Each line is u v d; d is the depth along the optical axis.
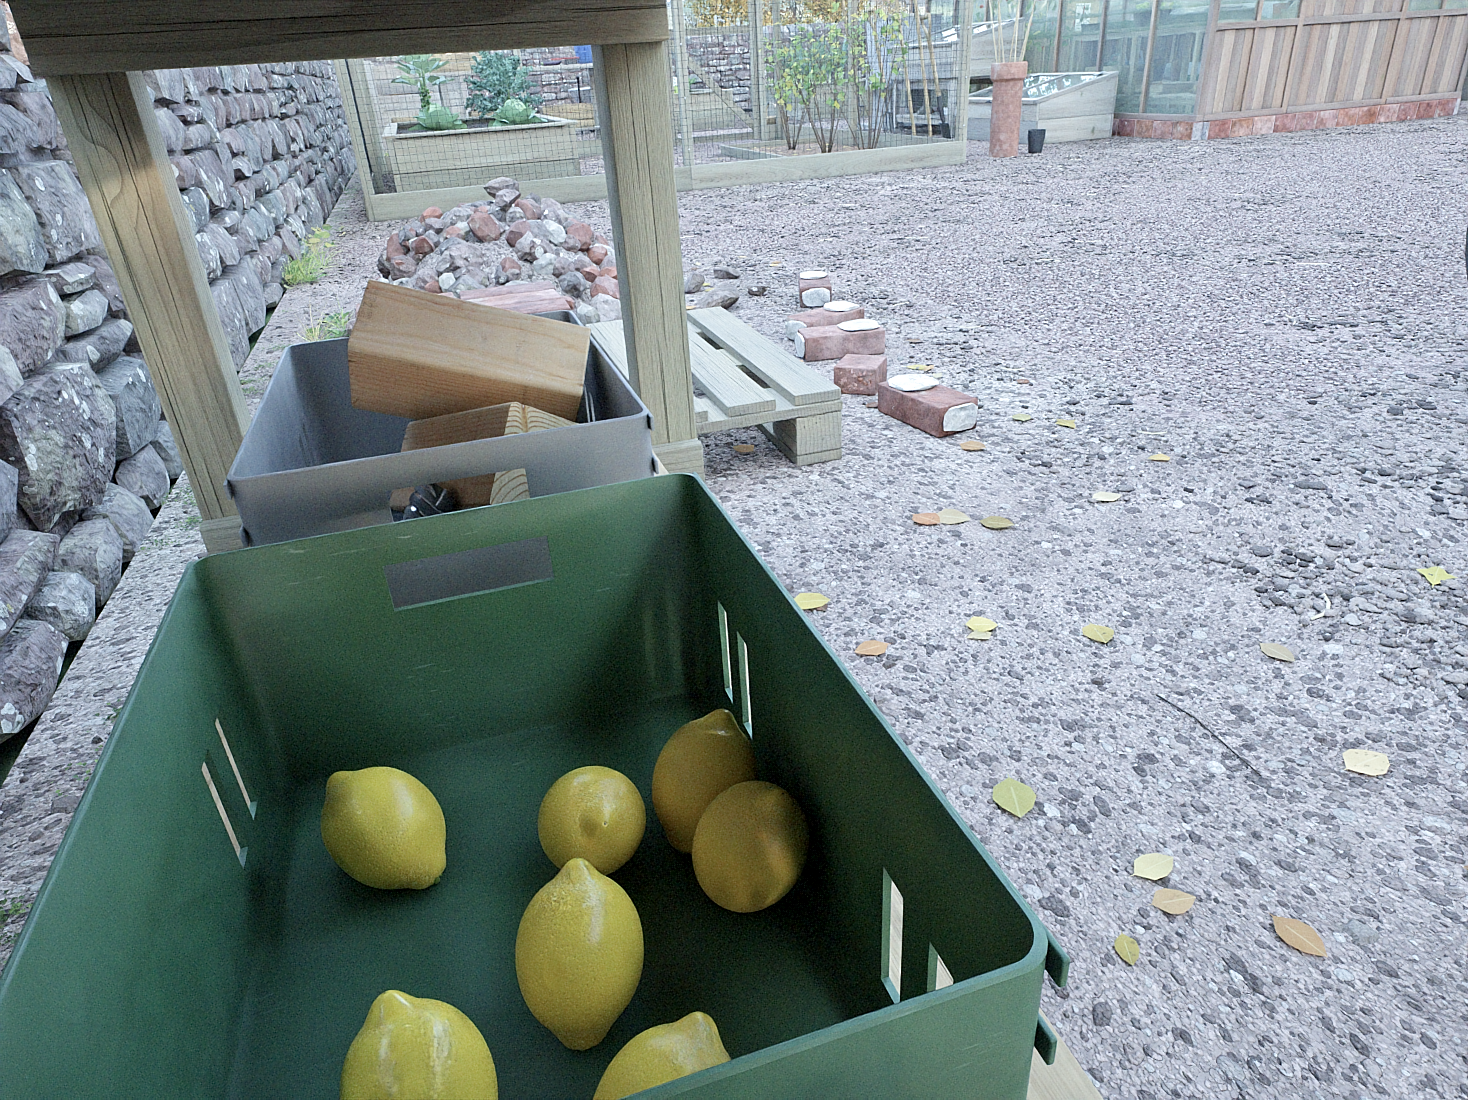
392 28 0.915
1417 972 0.775
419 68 7.086
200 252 2.713
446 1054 0.364
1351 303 2.661
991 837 0.936
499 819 0.570
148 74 2.593
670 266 1.123
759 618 0.504
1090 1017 0.756
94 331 1.797
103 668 1.315
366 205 5.594
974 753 1.049
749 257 3.833
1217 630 1.238
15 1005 0.279
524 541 0.720
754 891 0.459
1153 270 3.176
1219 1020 0.748
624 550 0.611
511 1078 0.421
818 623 1.311
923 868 0.347
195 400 1.025
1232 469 1.694
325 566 0.554
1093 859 0.903
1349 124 7.473
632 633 0.640
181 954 0.403
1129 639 1.232
